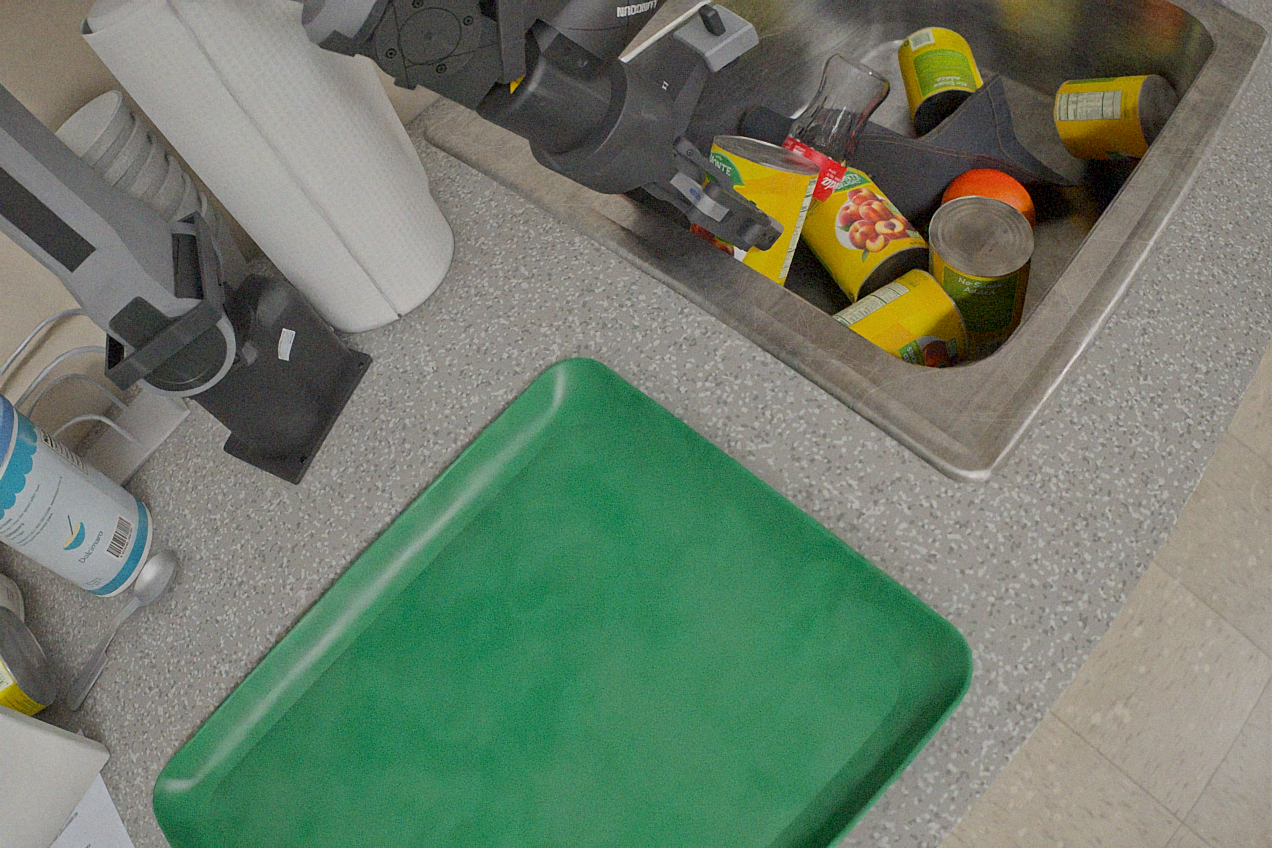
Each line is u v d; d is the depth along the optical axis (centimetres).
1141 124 55.0
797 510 38.4
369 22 33.1
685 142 48.4
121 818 42.4
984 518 37.9
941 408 40.9
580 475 44.5
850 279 60.6
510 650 41.0
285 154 41.3
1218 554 113.1
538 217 55.1
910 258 59.0
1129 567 34.6
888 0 75.4
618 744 37.4
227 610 47.2
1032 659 34.2
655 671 38.6
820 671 36.5
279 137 40.4
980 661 34.9
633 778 36.4
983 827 106.9
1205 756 99.9
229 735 42.1
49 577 53.4
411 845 37.4
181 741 43.8
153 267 37.6
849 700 35.5
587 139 44.0
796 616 38.0
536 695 39.5
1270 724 97.8
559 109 41.2
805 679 36.5
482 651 41.3
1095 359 39.8
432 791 38.5
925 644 35.1
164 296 37.8
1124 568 34.7
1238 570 110.7
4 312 48.8
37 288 50.0
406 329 53.5
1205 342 38.2
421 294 53.7
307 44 38.7
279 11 36.3
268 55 36.9
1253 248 39.7
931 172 62.0
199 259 40.5
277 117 39.5
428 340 52.5
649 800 35.8
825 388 43.3
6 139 28.4
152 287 37.0
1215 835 93.5
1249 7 49.0
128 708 45.9
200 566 49.4
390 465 48.7
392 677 41.9
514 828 36.6
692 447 42.1
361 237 48.0
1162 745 103.3
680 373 46.3
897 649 35.8
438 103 65.4
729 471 40.8
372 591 44.0
